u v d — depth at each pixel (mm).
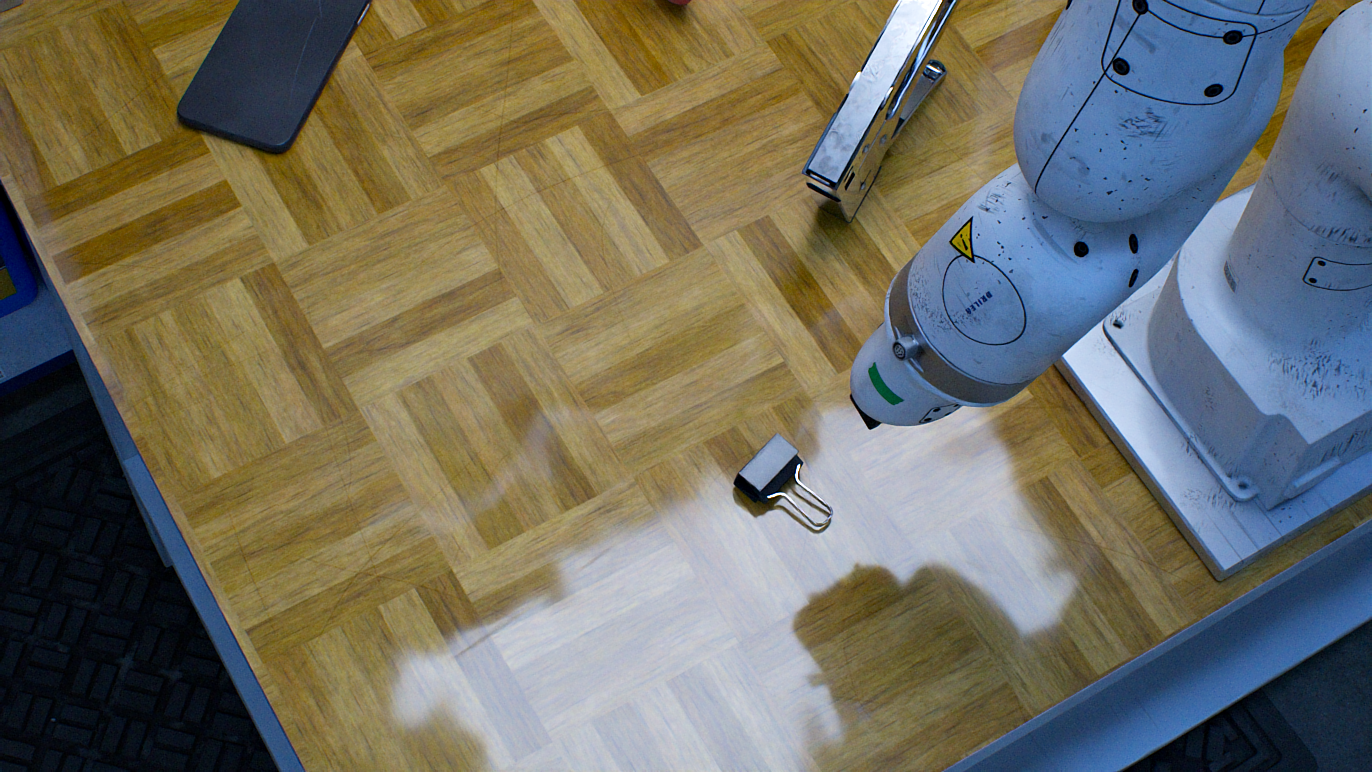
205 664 1856
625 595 1092
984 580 1104
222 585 1086
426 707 1058
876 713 1066
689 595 1094
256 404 1138
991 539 1116
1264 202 1021
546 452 1131
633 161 1226
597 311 1176
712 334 1171
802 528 1115
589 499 1119
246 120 1219
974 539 1116
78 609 1876
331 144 1224
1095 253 867
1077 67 788
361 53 1257
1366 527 1142
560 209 1208
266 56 1242
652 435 1139
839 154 1137
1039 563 1110
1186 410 1127
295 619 1078
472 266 1187
